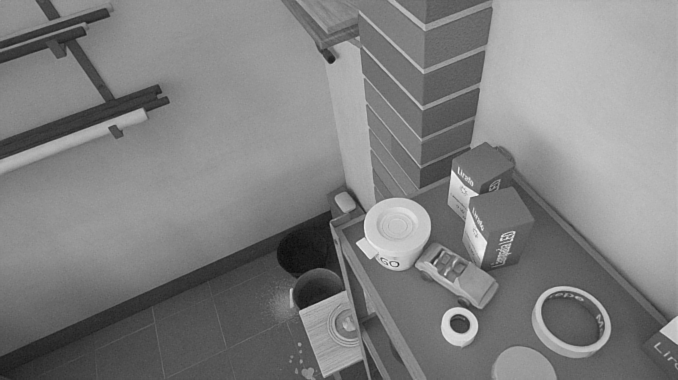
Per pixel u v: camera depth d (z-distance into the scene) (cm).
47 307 190.0
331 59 145.0
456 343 57.0
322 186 212.3
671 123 46.0
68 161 146.8
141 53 132.5
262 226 214.0
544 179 69.7
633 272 59.8
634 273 59.7
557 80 58.4
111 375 199.9
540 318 56.1
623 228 58.3
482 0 62.5
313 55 158.8
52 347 209.8
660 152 48.5
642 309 57.5
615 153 54.4
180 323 212.1
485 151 63.7
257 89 158.7
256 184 192.2
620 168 54.6
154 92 135.6
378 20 74.6
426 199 73.4
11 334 192.0
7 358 201.6
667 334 49.3
